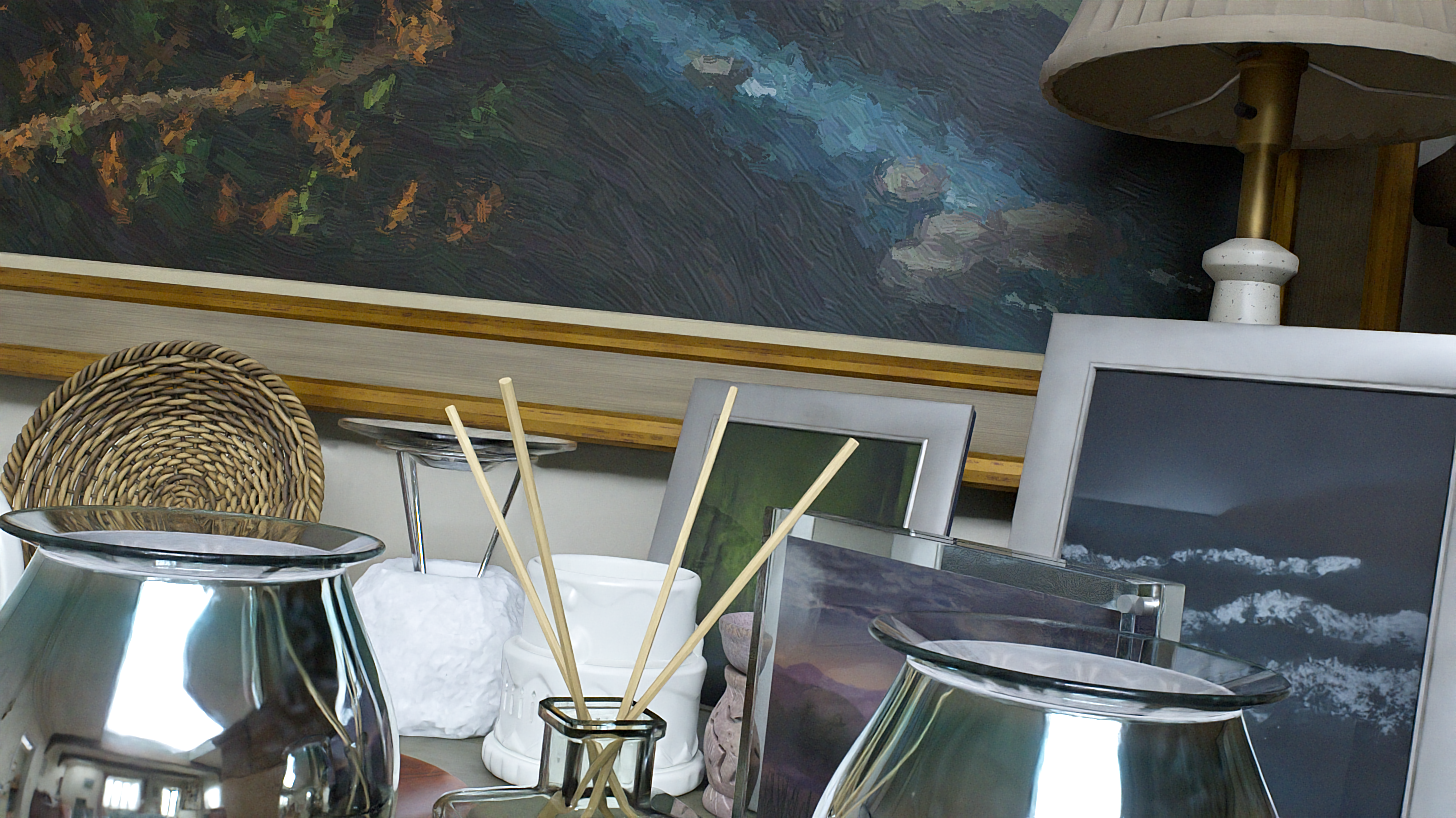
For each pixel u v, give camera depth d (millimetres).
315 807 390
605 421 993
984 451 950
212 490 936
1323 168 925
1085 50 729
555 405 1007
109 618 380
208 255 1091
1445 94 759
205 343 926
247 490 930
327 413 1091
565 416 999
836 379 985
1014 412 960
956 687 352
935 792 340
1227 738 346
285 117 1081
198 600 386
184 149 1097
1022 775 332
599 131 1033
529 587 460
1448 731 574
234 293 1072
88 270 1103
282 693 390
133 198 1105
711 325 1008
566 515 1053
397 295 1054
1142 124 887
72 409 926
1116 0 734
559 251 1037
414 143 1060
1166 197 955
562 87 1038
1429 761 575
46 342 1091
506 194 1046
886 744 361
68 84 1117
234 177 1088
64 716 369
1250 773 349
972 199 980
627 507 1044
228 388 933
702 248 1016
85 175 1113
